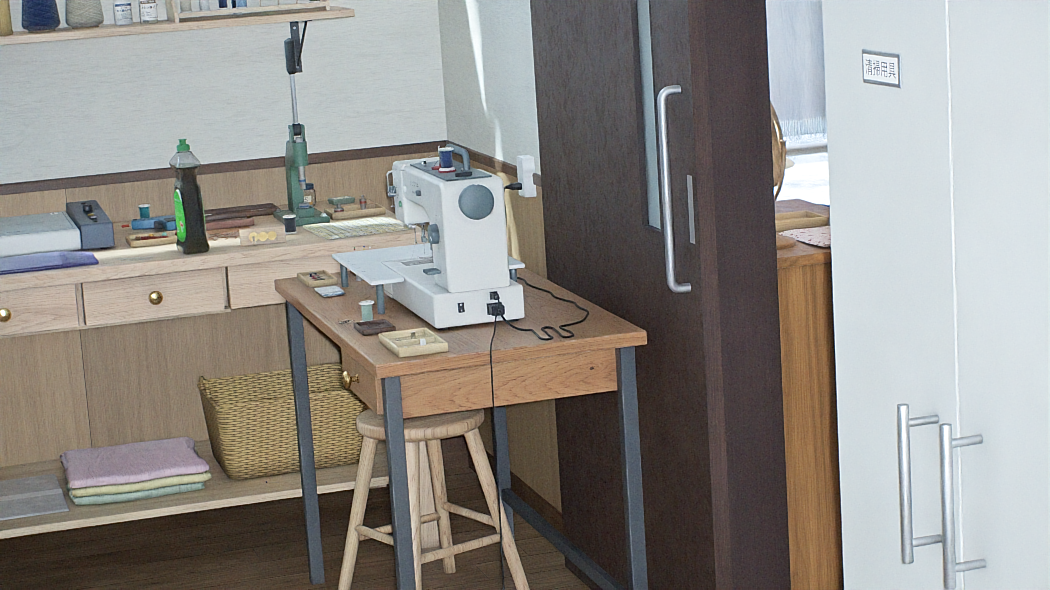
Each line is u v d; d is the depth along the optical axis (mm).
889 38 2276
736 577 4361
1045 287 2028
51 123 5773
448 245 4450
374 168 6043
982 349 2159
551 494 5498
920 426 2310
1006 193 2078
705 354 4199
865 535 2476
